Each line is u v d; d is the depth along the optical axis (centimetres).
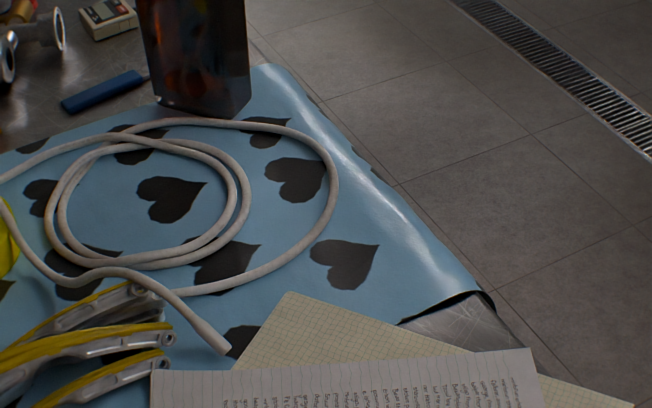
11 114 91.1
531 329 183.3
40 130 88.7
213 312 69.9
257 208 78.7
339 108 242.6
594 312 185.9
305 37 270.5
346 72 255.5
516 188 216.2
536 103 242.0
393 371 65.0
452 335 67.5
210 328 65.9
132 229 77.2
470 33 269.8
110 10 102.4
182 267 73.6
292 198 79.5
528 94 245.2
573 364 176.0
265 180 81.5
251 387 64.2
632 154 224.7
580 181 217.4
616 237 202.4
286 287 71.6
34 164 83.9
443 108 241.3
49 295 71.6
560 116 237.4
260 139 85.9
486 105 241.8
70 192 80.3
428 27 272.9
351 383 64.3
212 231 75.6
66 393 60.2
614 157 224.0
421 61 258.7
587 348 178.9
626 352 177.5
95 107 91.2
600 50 261.7
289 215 77.9
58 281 70.5
